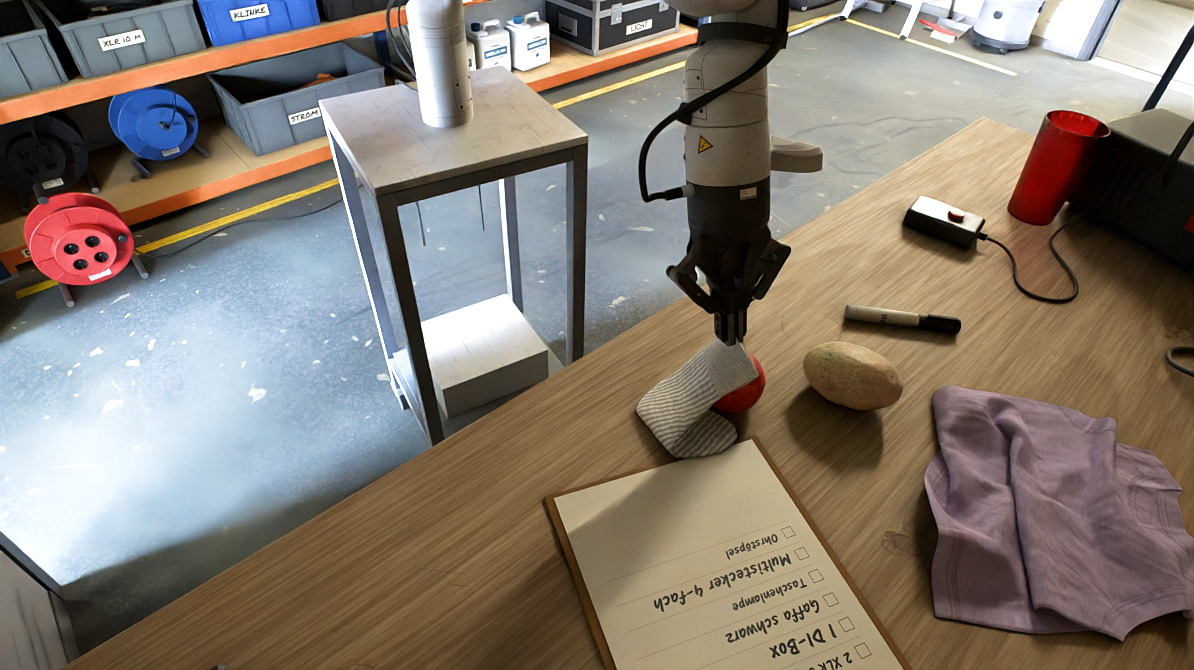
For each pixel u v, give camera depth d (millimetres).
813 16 4477
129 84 2141
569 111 3247
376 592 545
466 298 2179
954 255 924
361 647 511
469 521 596
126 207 2351
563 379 729
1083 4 3922
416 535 584
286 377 1898
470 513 602
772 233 2509
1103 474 624
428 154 1094
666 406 682
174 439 1723
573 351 1503
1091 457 658
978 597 551
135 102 2370
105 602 1396
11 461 1653
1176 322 830
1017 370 757
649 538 584
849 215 992
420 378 1307
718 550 577
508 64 3299
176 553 1487
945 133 3199
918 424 694
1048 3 4057
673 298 2208
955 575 561
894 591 557
